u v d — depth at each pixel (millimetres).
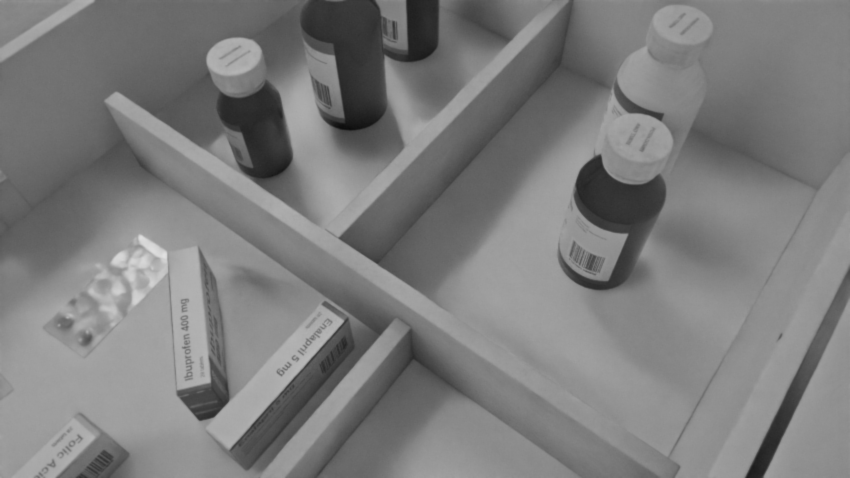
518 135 581
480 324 488
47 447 397
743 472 276
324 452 418
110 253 521
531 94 601
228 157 570
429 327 413
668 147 398
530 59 555
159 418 453
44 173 535
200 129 587
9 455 441
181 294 450
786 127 527
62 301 500
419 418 452
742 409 291
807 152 531
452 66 626
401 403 457
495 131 575
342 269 437
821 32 461
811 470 231
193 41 589
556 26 565
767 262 513
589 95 605
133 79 558
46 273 512
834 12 447
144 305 497
